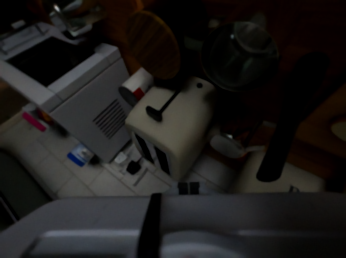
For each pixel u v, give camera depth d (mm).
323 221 74
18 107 2392
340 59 213
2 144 861
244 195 101
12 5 962
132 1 305
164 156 438
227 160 607
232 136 314
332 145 289
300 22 208
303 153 364
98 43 485
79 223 83
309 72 201
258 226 72
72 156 552
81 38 516
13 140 868
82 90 426
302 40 220
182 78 362
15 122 928
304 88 187
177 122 306
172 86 352
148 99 340
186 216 83
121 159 654
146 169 660
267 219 77
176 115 313
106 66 454
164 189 627
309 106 279
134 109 337
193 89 343
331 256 59
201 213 85
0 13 952
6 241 74
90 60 436
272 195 99
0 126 916
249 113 339
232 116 340
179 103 327
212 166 656
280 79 274
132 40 270
